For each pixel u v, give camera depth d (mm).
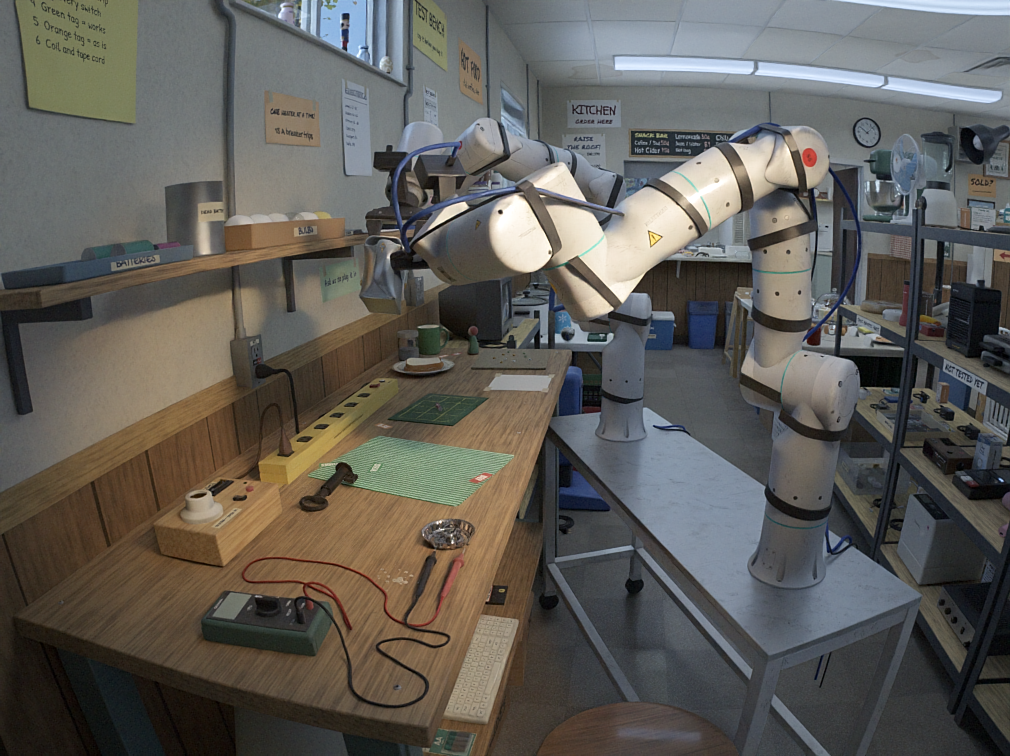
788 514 1062
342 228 1389
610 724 922
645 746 866
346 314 1913
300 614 698
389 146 1192
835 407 975
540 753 867
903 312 2342
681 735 883
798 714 1609
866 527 2425
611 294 865
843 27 3487
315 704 609
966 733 1396
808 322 1027
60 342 806
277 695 616
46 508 767
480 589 846
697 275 6616
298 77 1495
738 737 976
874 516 2510
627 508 1447
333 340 1816
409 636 740
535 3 3568
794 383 1022
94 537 870
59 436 805
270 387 1474
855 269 1057
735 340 5332
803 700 1665
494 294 2540
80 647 667
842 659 1824
